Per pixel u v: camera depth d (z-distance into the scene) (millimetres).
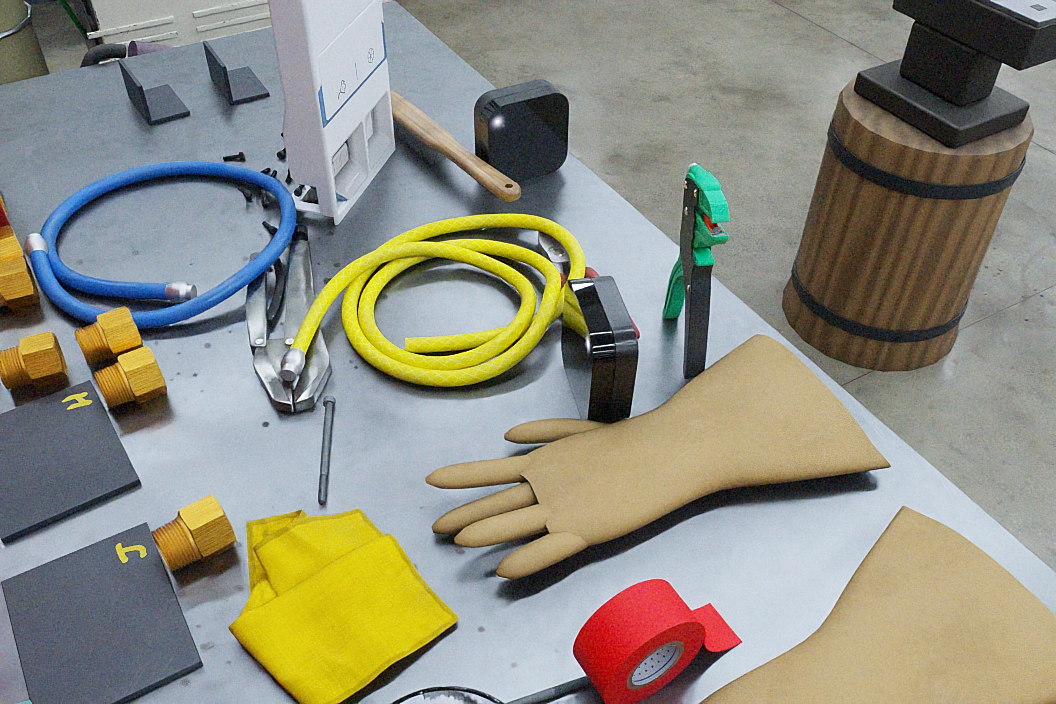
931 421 1997
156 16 1494
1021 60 1649
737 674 629
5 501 717
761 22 3422
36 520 704
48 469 740
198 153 1090
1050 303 2287
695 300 792
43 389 811
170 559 658
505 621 655
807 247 2109
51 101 1173
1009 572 654
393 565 670
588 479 709
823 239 2033
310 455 762
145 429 780
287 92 900
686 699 616
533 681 623
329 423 779
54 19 3354
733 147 2790
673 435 743
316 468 752
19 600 655
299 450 766
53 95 1184
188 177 1053
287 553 668
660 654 611
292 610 640
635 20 3419
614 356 730
